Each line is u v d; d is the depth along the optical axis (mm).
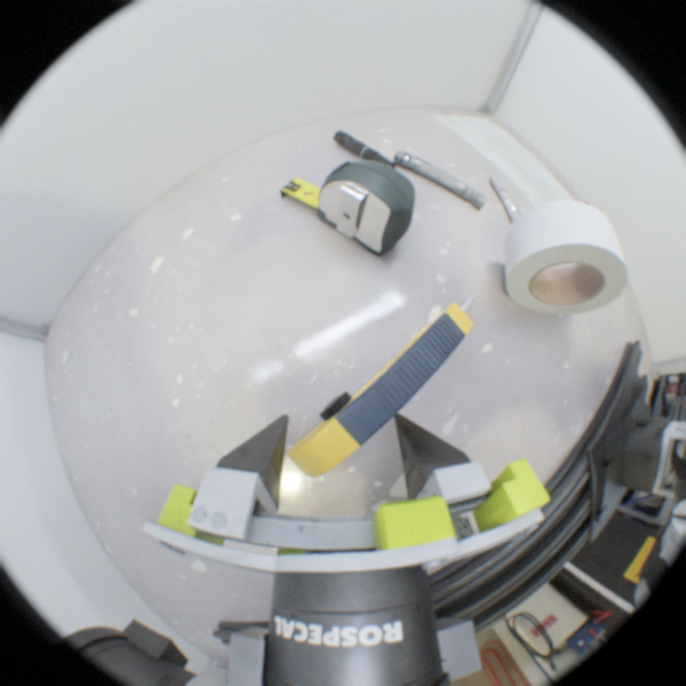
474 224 188
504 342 167
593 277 100
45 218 83
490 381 162
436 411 160
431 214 189
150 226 201
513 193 199
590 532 90
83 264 188
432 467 84
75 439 156
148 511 145
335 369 167
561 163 199
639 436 78
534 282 149
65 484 131
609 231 60
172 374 169
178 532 51
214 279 182
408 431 116
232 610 121
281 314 175
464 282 177
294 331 172
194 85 96
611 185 121
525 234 113
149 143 130
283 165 206
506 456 150
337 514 148
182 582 127
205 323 176
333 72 148
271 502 84
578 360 161
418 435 111
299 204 193
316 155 208
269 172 204
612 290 81
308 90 169
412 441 106
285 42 86
